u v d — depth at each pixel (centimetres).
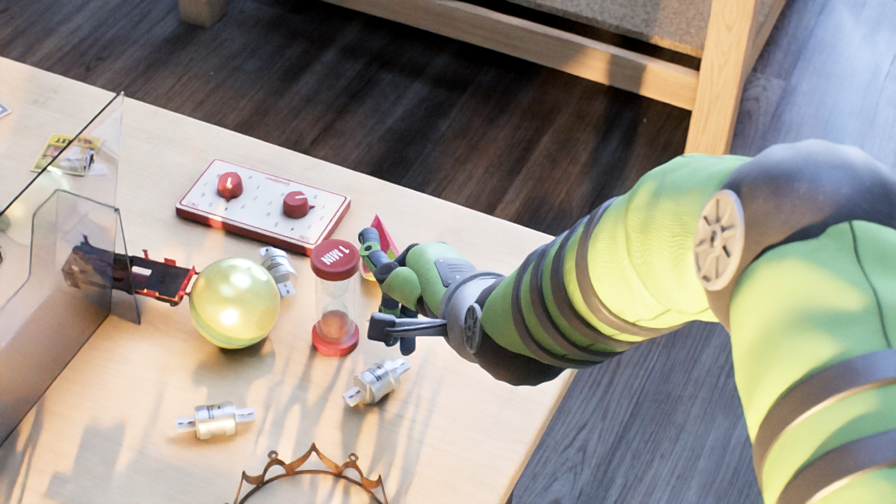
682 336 241.3
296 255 141.6
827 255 59.9
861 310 57.8
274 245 142.5
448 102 283.3
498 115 281.1
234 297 127.1
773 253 61.3
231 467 122.8
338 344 131.8
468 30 271.9
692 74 258.2
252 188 145.9
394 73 289.3
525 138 276.5
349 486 122.0
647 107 285.3
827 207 61.4
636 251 75.4
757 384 59.3
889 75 298.2
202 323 128.3
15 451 122.6
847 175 62.3
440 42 297.6
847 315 57.9
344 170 151.0
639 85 263.6
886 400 54.8
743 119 284.3
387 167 268.6
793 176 62.6
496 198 263.8
